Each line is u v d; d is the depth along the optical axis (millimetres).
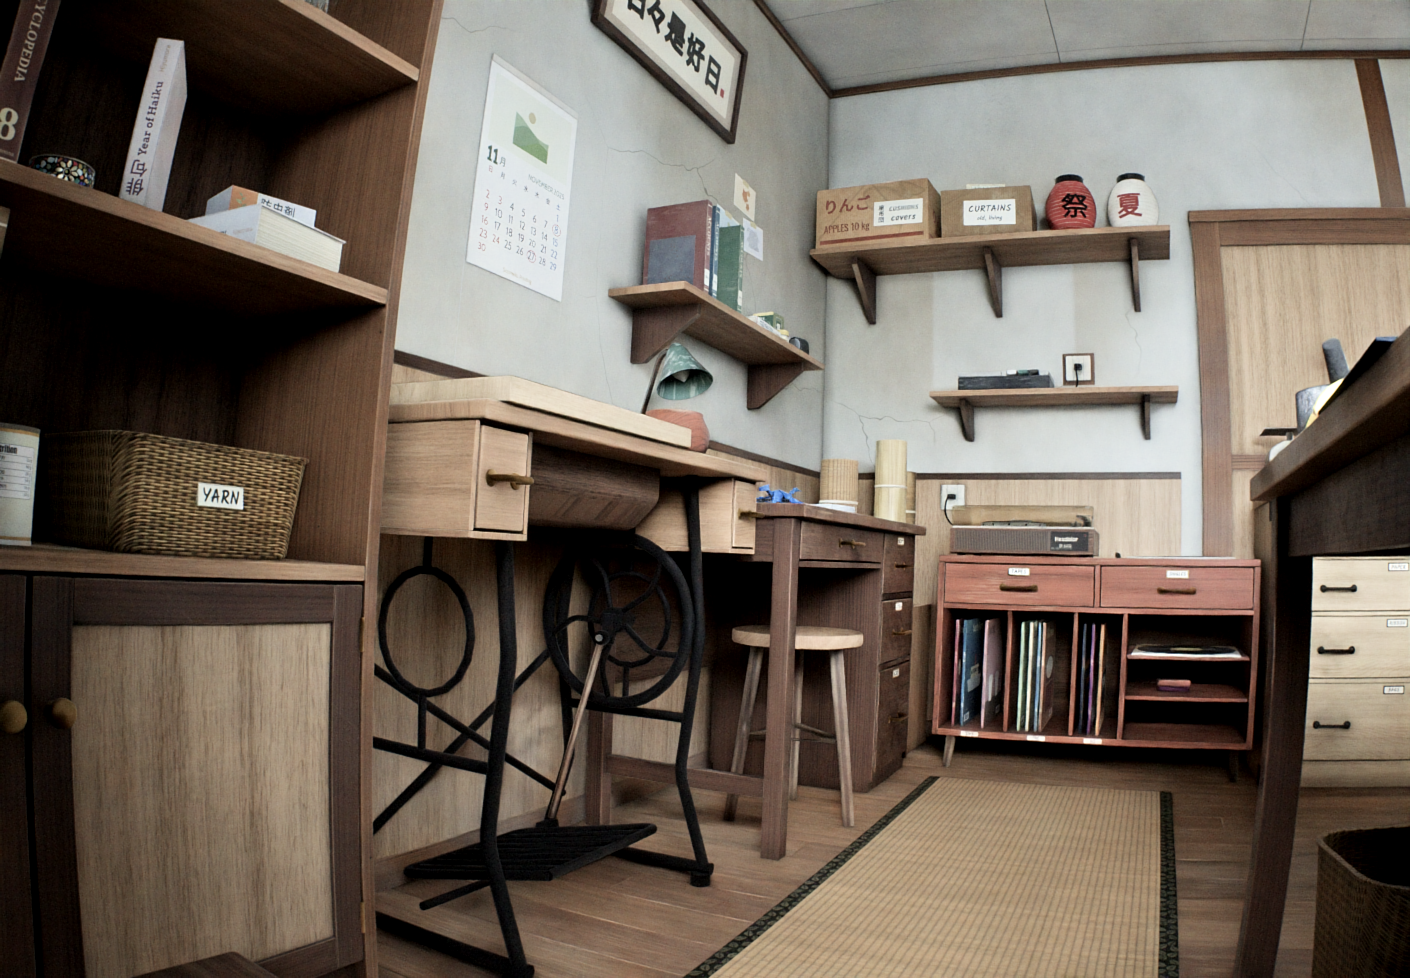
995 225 2914
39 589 674
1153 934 1288
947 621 2715
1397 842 918
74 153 933
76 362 959
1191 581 2372
